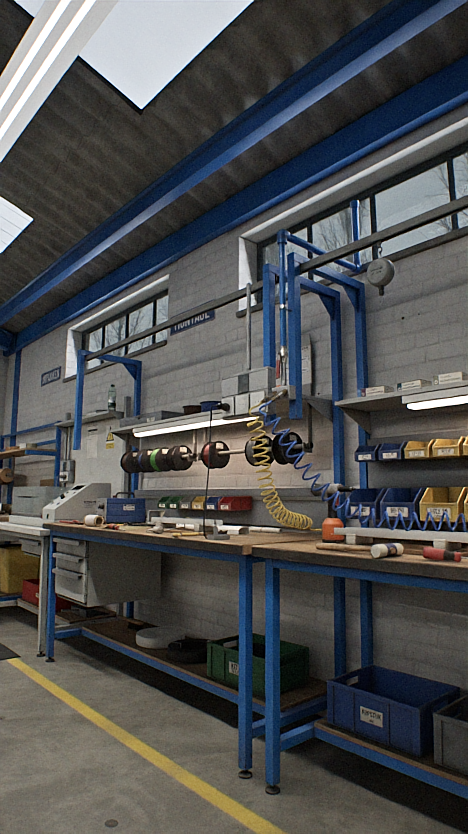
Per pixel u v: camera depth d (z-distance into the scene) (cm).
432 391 200.0
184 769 206.5
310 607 271.1
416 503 201.0
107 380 461.2
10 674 315.2
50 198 391.9
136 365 410.8
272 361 232.7
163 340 394.5
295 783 196.1
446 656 215.2
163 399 391.6
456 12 214.4
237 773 203.7
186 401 369.6
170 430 330.3
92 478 451.7
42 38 204.8
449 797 184.2
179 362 380.6
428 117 240.4
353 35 226.5
